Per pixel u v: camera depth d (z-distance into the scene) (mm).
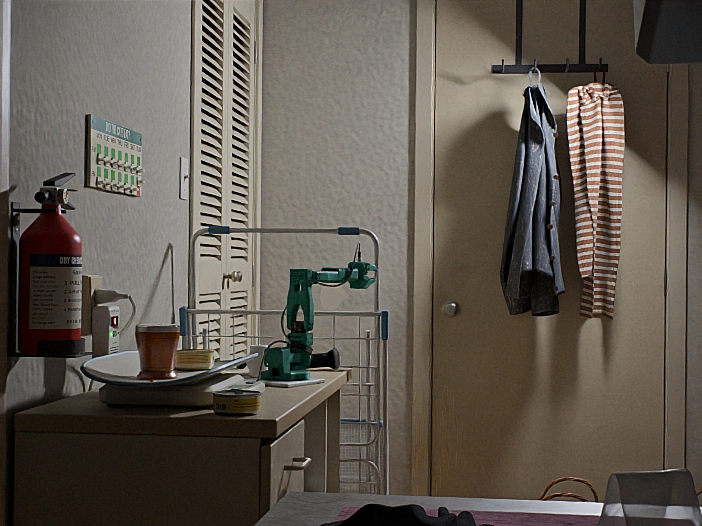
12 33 2089
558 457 4167
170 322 3129
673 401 4100
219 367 2129
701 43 132
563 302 4167
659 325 4128
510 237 4062
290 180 4273
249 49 4134
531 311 4114
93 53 2509
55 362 2308
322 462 2847
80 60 2431
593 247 4035
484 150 4202
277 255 4278
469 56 4210
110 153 2595
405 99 4226
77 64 2414
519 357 4184
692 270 4106
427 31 4206
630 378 4139
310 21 4267
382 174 4234
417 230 4207
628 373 4140
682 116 4101
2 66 2016
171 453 2045
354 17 4248
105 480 2059
